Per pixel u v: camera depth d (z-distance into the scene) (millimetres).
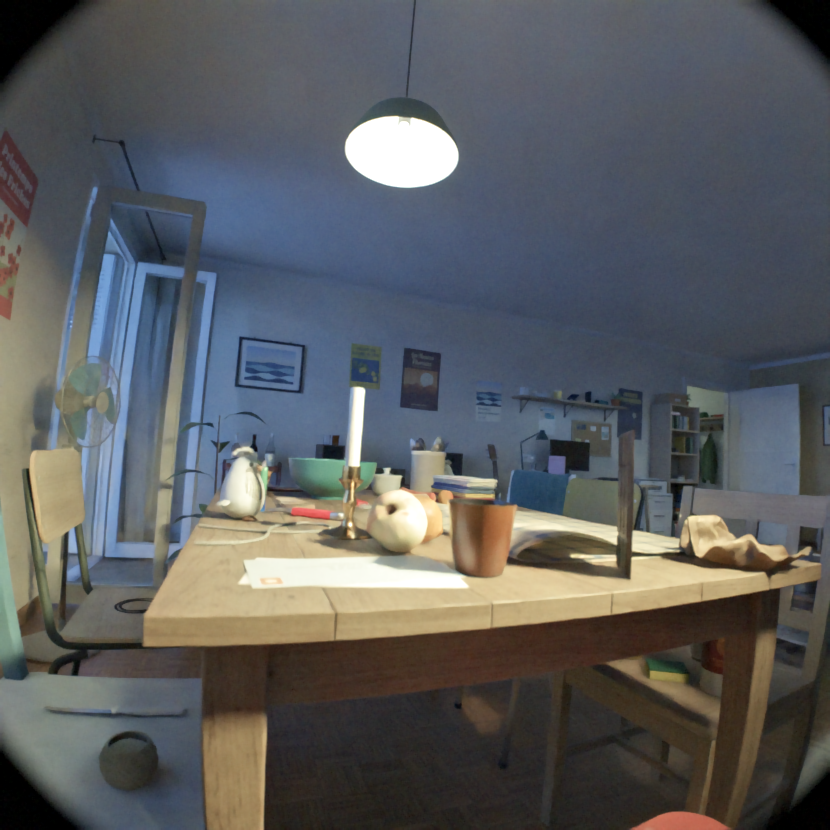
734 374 6377
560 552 645
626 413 5554
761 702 613
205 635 328
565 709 1037
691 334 5290
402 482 4035
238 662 371
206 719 358
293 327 4195
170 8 1509
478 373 4855
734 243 3081
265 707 376
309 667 408
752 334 5067
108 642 912
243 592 394
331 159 2521
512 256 3631
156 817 442
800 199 2444
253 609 353
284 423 4111
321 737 1350
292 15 1585
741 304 4202
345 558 549
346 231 3376
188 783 514
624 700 880
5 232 1497
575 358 5328
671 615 570
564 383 5248
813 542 5412
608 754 1312
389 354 4511
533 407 5074
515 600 425
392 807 1062
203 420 3870
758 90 1720
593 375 5408
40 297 1892
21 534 1880
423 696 1662
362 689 424
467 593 439
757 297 3989
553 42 1656
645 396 5689
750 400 5996
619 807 1065
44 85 1505
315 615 359
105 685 717
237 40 1699
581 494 1714
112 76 1844
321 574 469
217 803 354
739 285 3778
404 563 542
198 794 497
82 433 1771
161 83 1920
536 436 5063
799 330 4749
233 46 1729
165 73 1859
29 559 1968
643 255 3429
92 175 2268
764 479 5716
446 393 4705
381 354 4482
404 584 455
